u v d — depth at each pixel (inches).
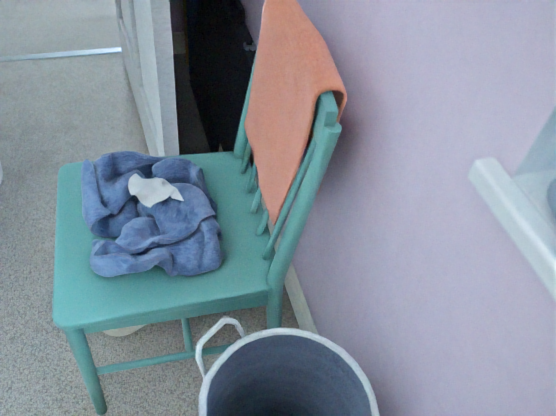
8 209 66.78
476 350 27.71
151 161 46.39
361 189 38.62
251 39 61.15
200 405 32.83
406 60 29.94
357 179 39.04
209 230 40.53
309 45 33.04
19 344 55.26
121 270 37.87
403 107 31.06
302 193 33.87
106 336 56.61
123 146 75.87
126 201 44.08
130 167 45.71
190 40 82.62
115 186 43.47
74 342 40.14
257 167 43.60
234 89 63.35
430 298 31.46
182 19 88.21
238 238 44.09
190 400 52.84
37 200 68.11
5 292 59.10
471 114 25.10
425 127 29.11
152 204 40.21
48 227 65.43
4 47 89.27
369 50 34.07
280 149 38.32
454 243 28.14
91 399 48.64
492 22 22.76
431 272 30.89
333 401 40.64
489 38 23.09
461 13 24.66
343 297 45.76
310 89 31.37
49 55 88.60
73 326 38.01
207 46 74.22
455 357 29.79
